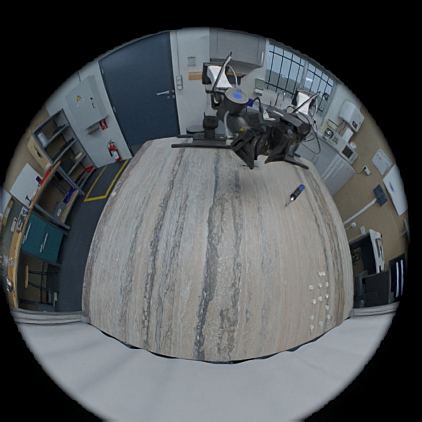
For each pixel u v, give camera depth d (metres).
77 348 0.103
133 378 0.112
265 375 0.143
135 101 0.803
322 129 0.700
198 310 0.300
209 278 0.334
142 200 0.439
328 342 0.159
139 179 0.489
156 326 0.279
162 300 0.310
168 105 0.976
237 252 0.361
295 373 0.107
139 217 0.410
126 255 0.358
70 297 0.859
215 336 0.270
